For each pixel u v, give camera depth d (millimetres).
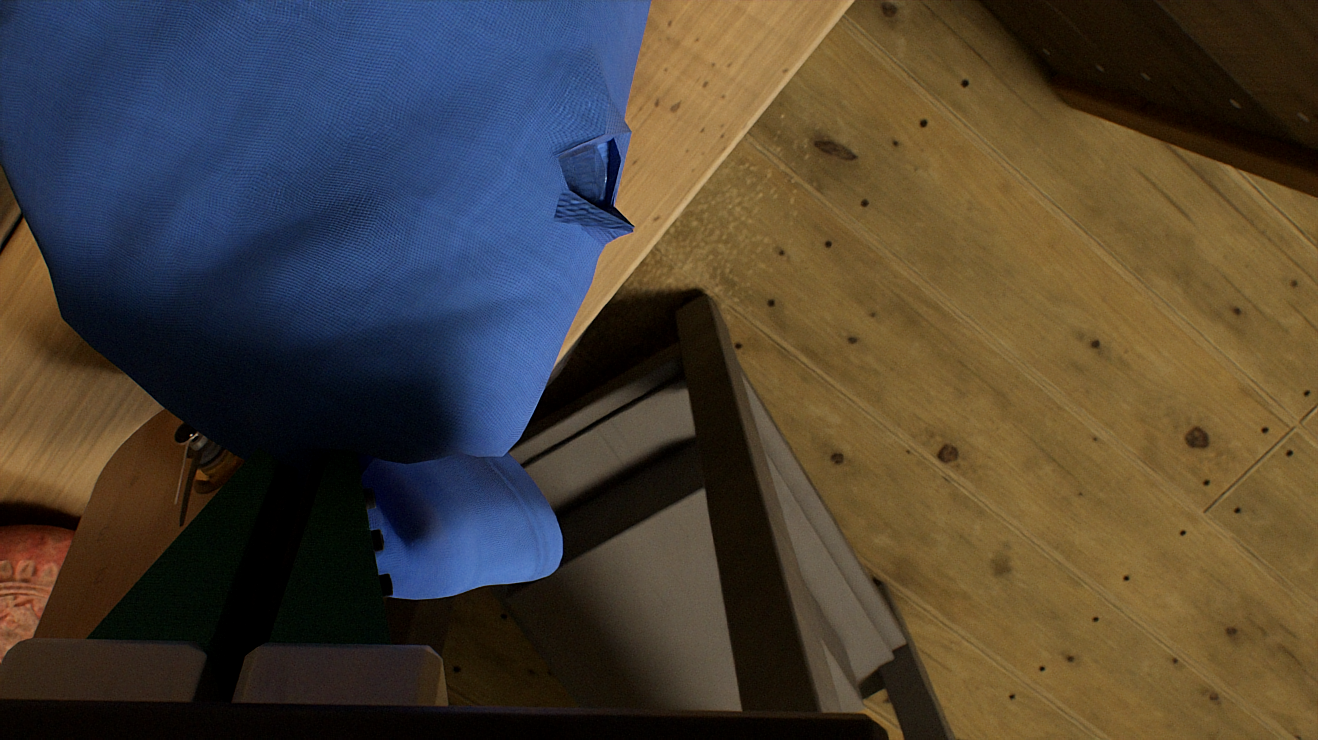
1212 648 1345
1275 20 553
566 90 130
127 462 324
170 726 83
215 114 127
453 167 129
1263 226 1165
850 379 1208
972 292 1179
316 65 126
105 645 107
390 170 128
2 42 129
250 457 133
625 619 1011
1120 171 1139
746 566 666
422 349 126
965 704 1361
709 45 328
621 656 1025
